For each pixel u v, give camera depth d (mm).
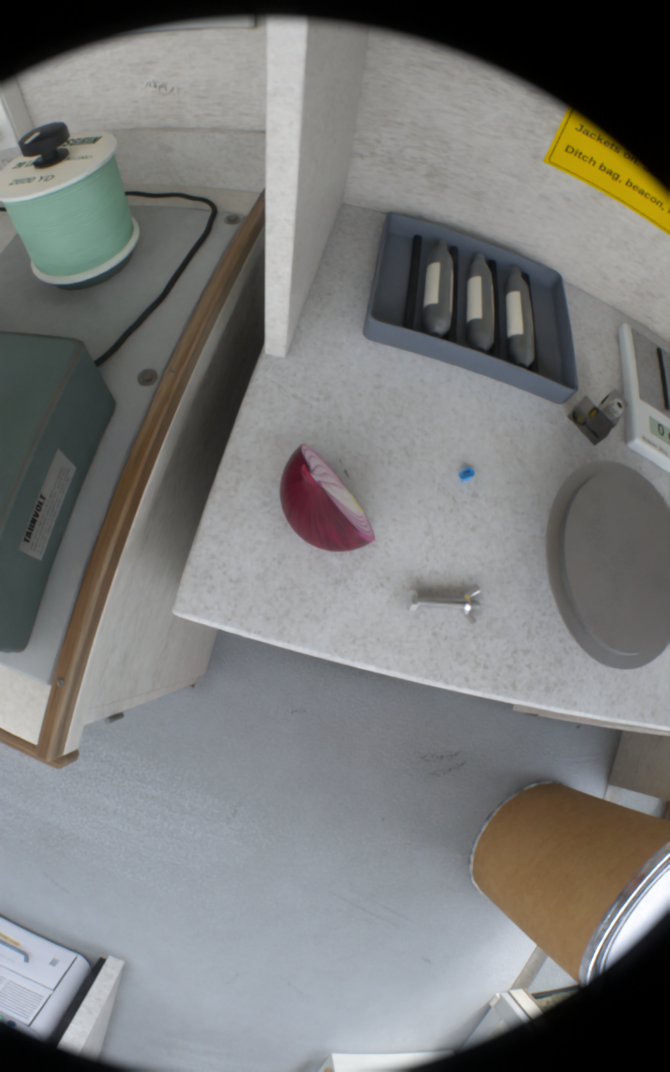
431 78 234
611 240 322
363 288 396
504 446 362
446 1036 890
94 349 372
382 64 234
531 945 980
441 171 342
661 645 282
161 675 654
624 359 378
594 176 259
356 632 331
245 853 1091
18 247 408
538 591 337
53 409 268
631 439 353
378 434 363
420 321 384
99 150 264
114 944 1009
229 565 341
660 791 853
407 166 351
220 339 453
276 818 1114
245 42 235
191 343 354
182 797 1125
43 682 315
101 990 810
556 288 387
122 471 349
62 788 1122
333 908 1050
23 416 262
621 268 349
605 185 261
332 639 330
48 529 307
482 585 338
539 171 290
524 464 359
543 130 240
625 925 451
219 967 999
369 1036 912
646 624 280
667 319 373
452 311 379
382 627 332
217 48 245
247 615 333
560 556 296
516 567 341
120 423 356
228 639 1215
